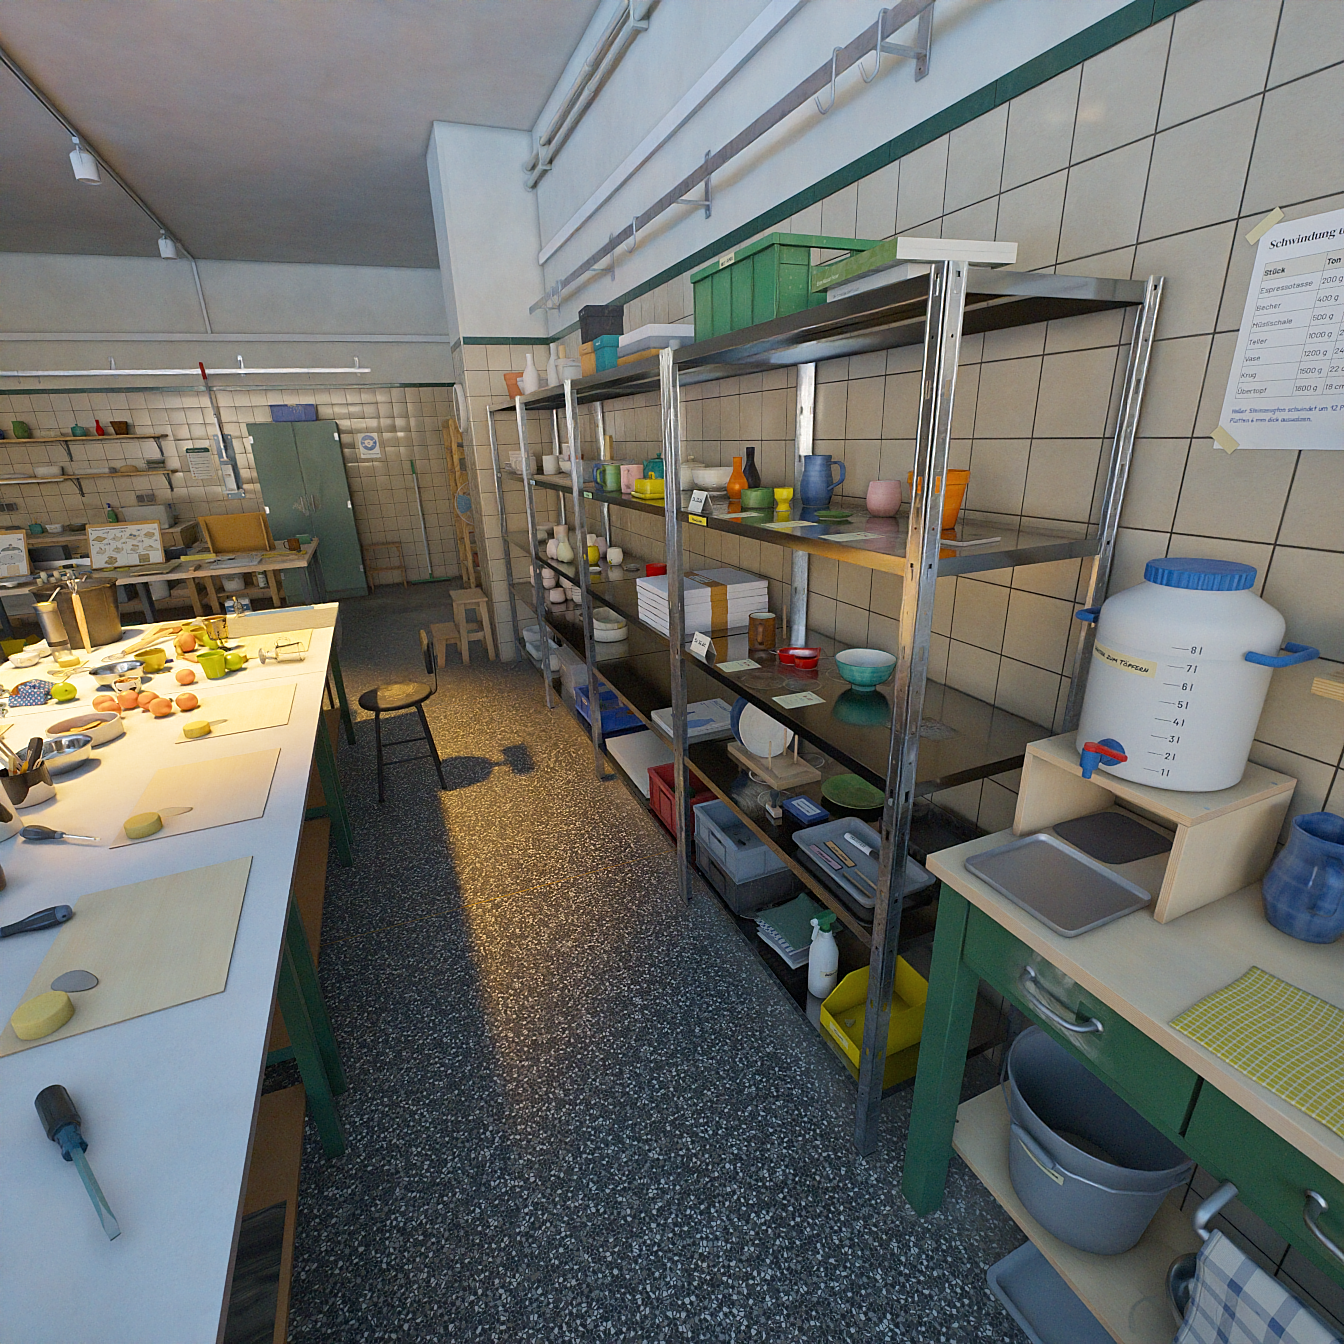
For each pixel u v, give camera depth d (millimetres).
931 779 1234
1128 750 1012
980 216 1373
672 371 1814
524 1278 1337
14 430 6183
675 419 1858
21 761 1640
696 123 2319
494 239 4168
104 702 2106
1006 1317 1248
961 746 1354
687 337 2054
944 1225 1398
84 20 2815
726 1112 1652
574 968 2120
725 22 2065
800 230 1905
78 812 1580
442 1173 1537
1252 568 946
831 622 2083
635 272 2999
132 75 3250
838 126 1698
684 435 2817
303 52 3132
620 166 2898
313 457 6828
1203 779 975
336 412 7266
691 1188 1488
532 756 3542
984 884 1093
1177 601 948
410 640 5698
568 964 2137
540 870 2607
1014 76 1253
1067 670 1365
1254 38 928
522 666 4941
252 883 1298
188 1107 857
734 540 2569
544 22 2986
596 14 2923
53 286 6109
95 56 3077
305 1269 1363
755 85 1981
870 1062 1437
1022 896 1060
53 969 1091
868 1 1542
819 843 1672
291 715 2106
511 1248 1388
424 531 7840
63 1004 983
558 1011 1963
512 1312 1285
